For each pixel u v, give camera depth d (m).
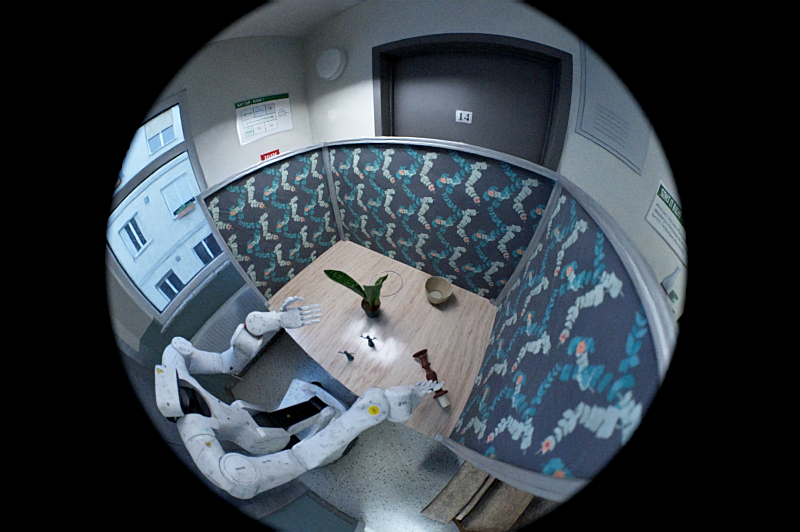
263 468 0.127
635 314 0.071
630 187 0.218
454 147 0.574
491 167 0.567
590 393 0.095
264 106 0.602
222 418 0.192
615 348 0.089
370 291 0.763
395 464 0.720
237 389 0.962
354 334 0.857
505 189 0.588
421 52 0.425
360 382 0.676
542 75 0.257
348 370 0.716
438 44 0.339
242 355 0.382
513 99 0.425
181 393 0.117
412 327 0.888
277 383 1.121
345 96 0.711
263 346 1.222
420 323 0.904
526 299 0.546
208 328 0.709
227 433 0.182
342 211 1.253
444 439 0.442
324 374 1.253
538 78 0.280
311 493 0.408
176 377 0.118
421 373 0.708
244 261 0.760
